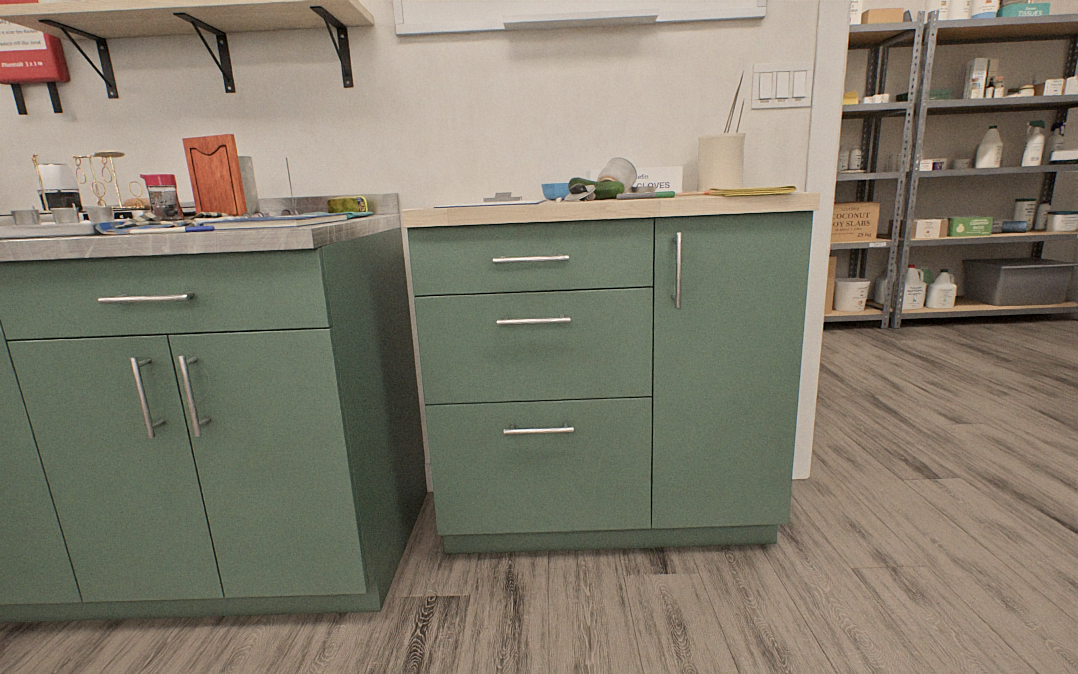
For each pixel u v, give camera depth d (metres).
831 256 3.537
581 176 1.601
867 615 1.247
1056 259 3.928
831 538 1.519
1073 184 3.799
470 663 1.165
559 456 1.376
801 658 1.142
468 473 1.390
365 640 1.237
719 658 1.151
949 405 2.357
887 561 1.419
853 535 1.528
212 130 1.577
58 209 1.153
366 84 1.543
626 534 1.503
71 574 1.227
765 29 1.501
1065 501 1.642
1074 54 3.570
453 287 1.272
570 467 1.383
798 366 1.313
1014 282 3.567
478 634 1.240
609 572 1.422
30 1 1.461
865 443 2.052
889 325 3.659
